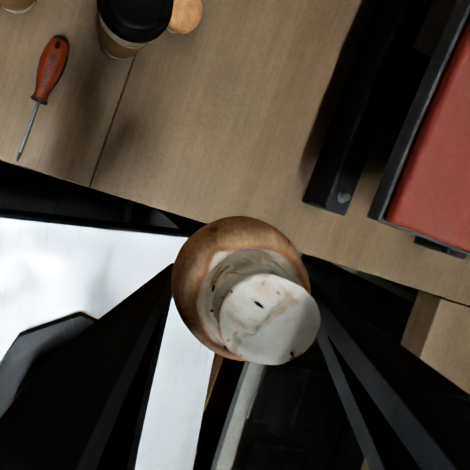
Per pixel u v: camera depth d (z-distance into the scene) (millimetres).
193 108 342
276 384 877
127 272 383
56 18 293
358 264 436
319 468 969
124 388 66
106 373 63
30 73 293
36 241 349
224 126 355
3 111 291
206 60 339
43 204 1143
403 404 55
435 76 259
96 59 308
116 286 382
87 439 50
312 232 408
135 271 386
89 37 303
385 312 963
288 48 365
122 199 1222
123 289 385
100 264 373
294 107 377
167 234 395
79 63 304
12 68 288
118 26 211
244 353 78
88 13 301
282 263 88
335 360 80
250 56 353
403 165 260
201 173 354
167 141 338
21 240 345
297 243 403
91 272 371
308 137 388
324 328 84
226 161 361
